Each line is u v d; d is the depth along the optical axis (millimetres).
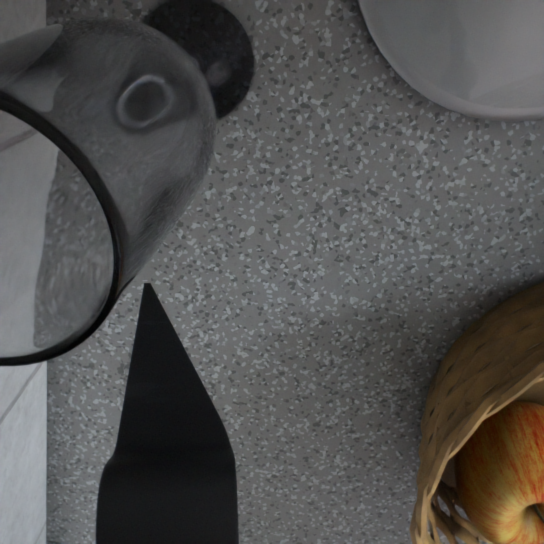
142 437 102
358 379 375
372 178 317
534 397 364
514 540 329
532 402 361
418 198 320
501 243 329
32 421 376
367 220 328
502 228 325
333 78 296
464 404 295
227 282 350
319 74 295
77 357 381
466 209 321
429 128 304
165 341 127
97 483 429
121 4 287
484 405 269
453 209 322
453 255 334
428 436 328
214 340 369
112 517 82
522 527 330
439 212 323
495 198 318
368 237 332
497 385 281
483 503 326
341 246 335
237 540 82
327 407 386
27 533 408
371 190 320
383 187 319
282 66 295
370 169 315
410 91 296
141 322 132
